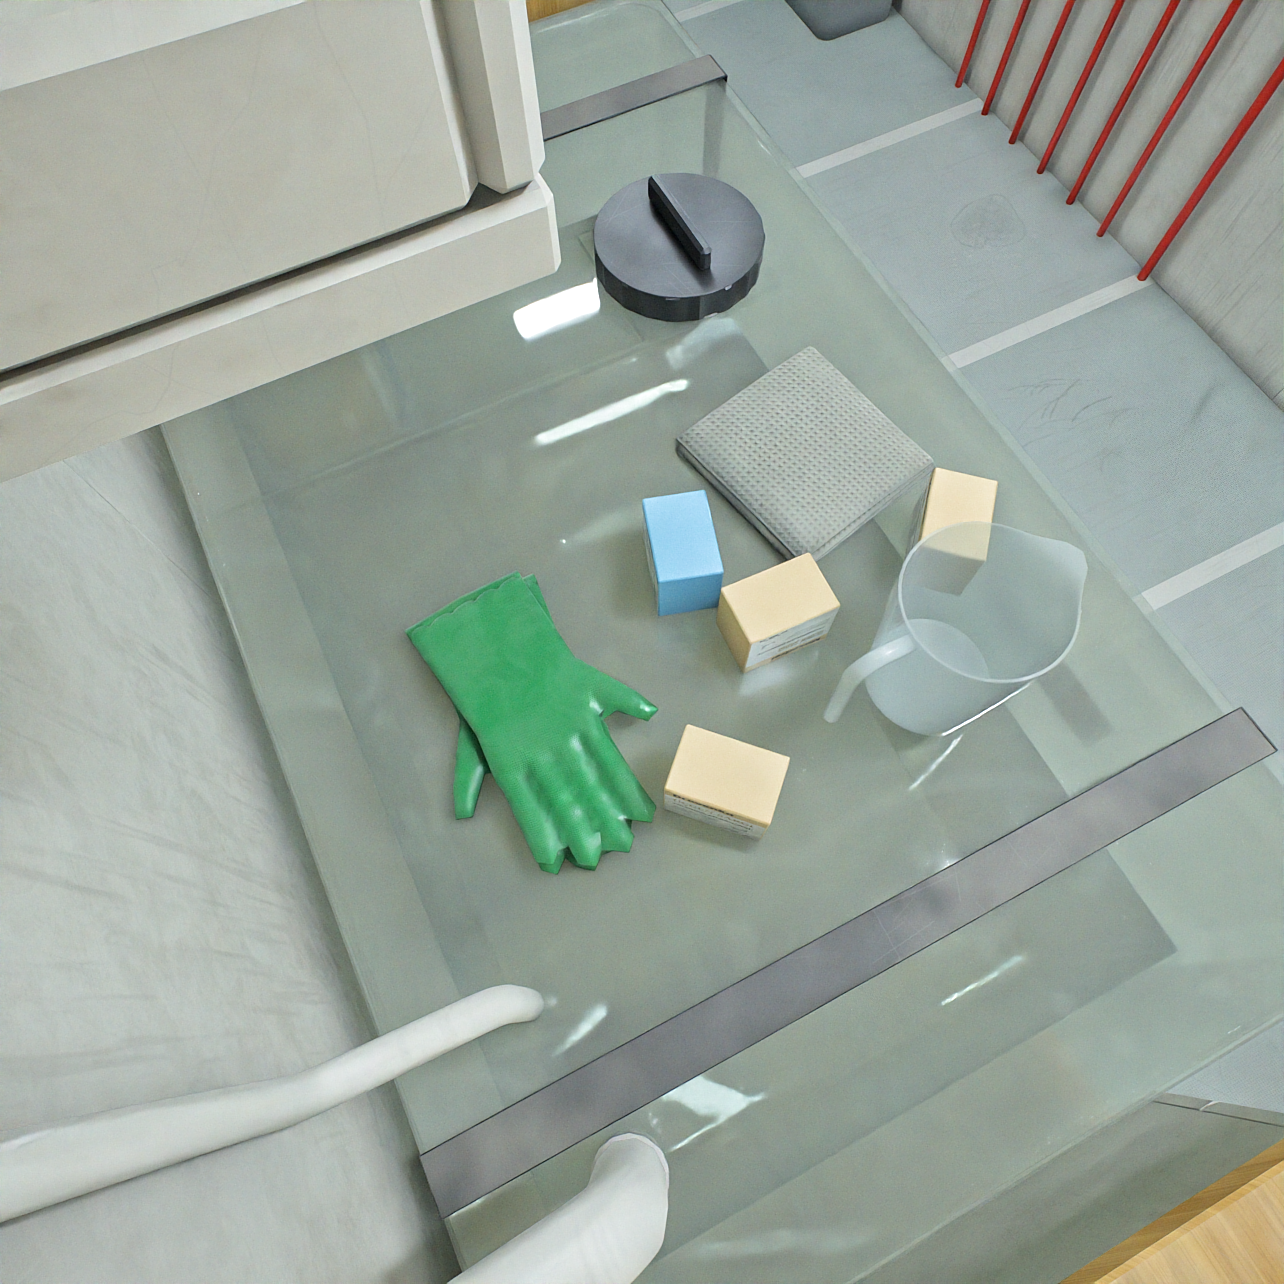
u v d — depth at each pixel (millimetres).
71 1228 274
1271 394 1784
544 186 145
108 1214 292
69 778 392
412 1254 522
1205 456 1740
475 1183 543
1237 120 1622
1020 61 1987
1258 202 1648
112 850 400
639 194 822
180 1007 394
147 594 601
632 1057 569
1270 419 1772
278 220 125
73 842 372
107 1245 286
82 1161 240
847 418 739
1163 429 1765
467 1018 458
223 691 667
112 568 560
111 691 475
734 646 661
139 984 371
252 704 727
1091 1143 741
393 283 143
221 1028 422
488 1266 360
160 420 145
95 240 116
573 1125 554
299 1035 508
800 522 699
